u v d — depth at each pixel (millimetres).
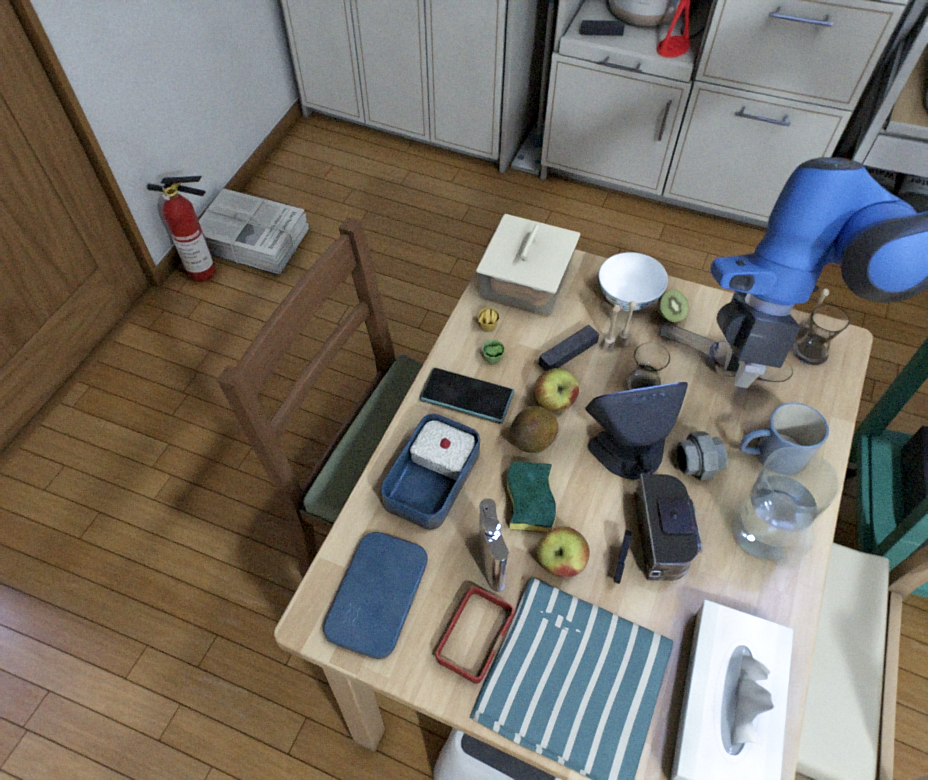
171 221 2314
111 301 2366
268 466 1511
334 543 1262
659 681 1138
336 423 2220
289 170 2795
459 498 1303
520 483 1286
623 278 1535
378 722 1688
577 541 1187
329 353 1592
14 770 1762
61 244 2134
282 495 1597
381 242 2603
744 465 1331
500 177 2765
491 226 2637
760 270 1117
